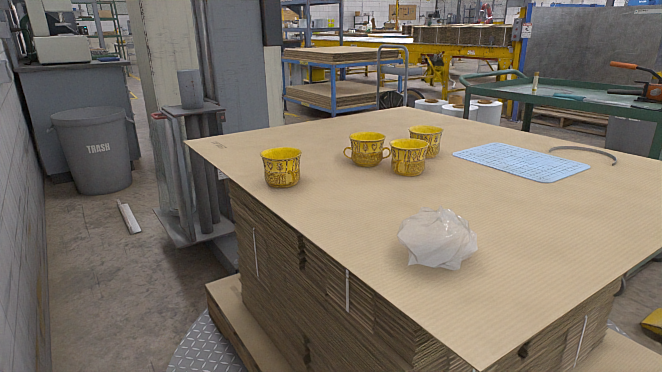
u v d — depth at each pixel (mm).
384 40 7376
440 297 582
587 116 4644
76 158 2926
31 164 2687
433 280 621
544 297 579
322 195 935
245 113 2223
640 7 4886
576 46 5317
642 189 939
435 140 1153
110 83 3280
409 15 19625
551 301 571
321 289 930
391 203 888
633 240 724
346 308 848
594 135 4395
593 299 1115
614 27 5150
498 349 488
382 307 744
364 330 804
